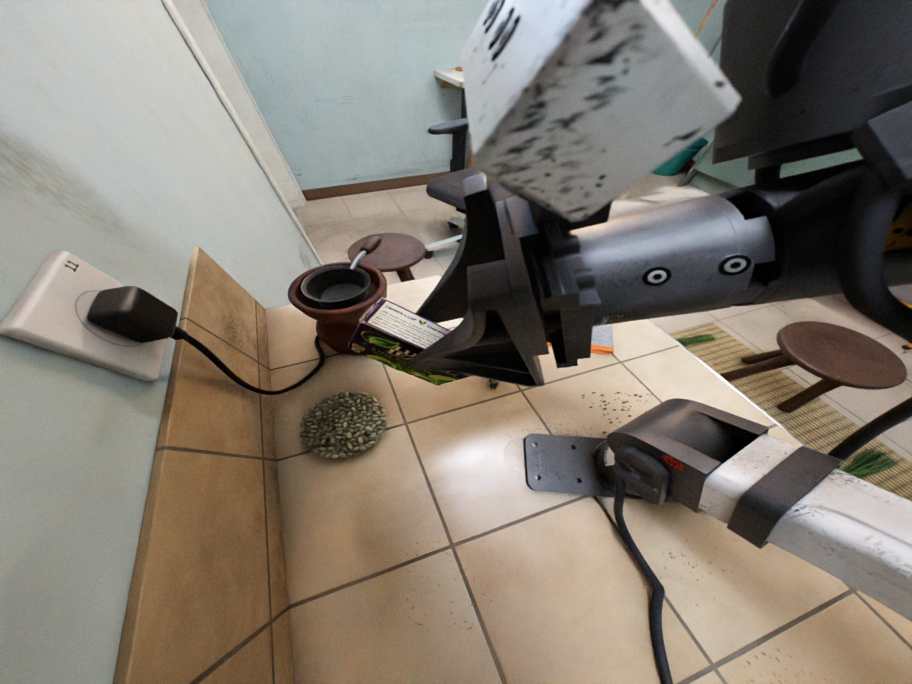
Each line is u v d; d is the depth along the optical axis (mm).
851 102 71
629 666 222
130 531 160
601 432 338
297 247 1036
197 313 288
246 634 195
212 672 164
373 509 290
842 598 246
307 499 296
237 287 402
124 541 155
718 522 281
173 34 628
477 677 219
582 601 246
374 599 247
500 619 239
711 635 232
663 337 429
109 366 181
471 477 308
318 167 1947
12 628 109
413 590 251
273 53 1428
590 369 394
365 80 1621
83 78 278
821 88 73
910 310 78
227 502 226
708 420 208
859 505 144
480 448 328
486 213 124
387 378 387
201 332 282
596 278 105
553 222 88
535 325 90
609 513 286
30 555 121
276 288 598
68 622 123
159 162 351
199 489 206
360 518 285
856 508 143
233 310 364
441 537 275
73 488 143
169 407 212
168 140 398
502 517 285
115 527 154
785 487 157
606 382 381
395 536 276
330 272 355
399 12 1430
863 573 138
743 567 259
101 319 174
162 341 226
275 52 1427
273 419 349
